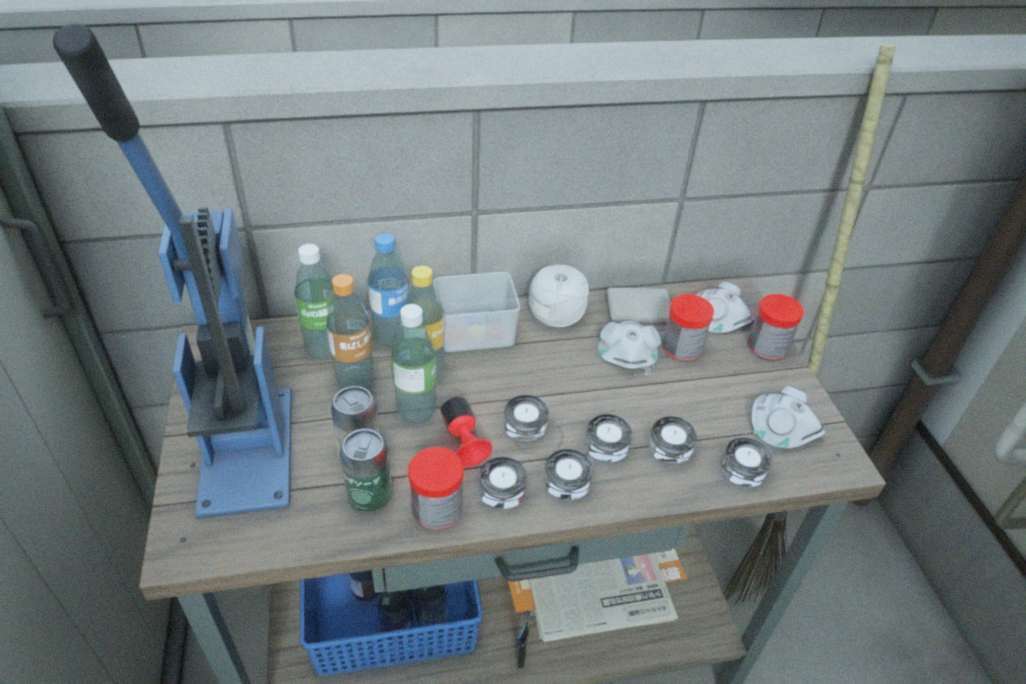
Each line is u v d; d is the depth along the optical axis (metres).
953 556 1.913
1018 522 1.626
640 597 1.560
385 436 1.230
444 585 1.560
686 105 1.312
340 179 1.283
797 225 1.542
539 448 1.227
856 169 1.389
